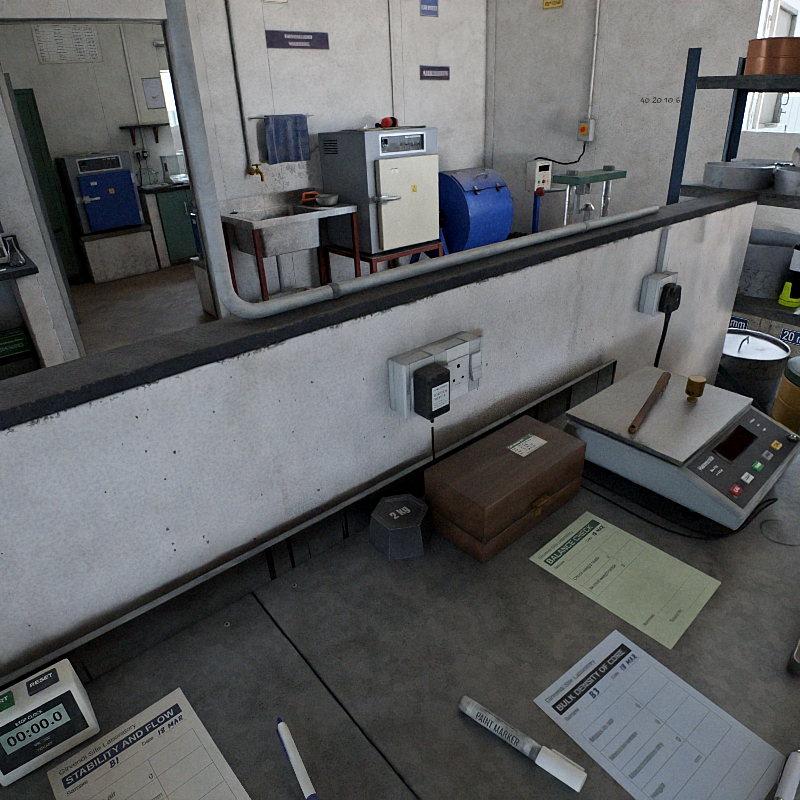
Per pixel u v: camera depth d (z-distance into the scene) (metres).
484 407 0.986
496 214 4.337
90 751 0.532
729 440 0.851
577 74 4.162
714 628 0.637
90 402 0.542
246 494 0.707
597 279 1.092
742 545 0.757
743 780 0.481
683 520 0.811
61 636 0.601
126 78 5.580
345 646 0.643
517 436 0.857
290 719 0.563
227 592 0.695
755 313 1.671
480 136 5.018
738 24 3.224
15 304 3.098
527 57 4.437
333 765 0.519
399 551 0.763
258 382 0.662
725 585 0.695
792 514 0.808
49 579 0.571
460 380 0.844
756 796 0.467
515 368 1.008
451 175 4.178
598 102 4.114
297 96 3.774
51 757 0.520
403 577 0.738
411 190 3.851
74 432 0.539
